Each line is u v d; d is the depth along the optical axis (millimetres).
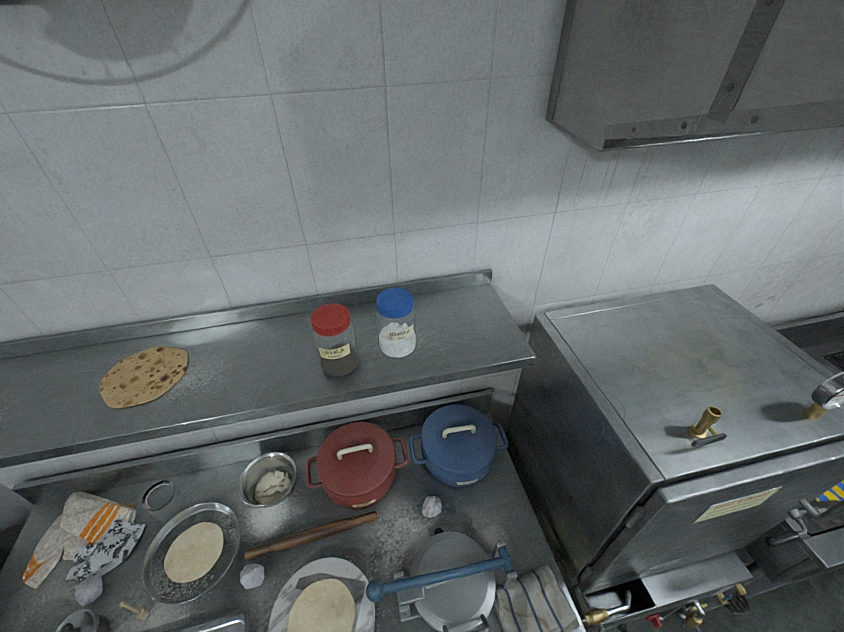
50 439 708
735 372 911
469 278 1008
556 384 1020
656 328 1028
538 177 882
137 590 999
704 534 929
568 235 1008
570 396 959
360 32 640
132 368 829
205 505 1142
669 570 1169
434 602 910
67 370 833
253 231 816
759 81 399
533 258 1031
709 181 997
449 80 715
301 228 835
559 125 751
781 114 383
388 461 1128
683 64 478
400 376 802
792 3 362
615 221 1012
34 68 581
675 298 1120
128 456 1179
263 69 643
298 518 1123
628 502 797
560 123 746
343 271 927
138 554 1061
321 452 1155
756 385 882
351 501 1083
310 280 923
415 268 968
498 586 975
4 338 846
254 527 1108
